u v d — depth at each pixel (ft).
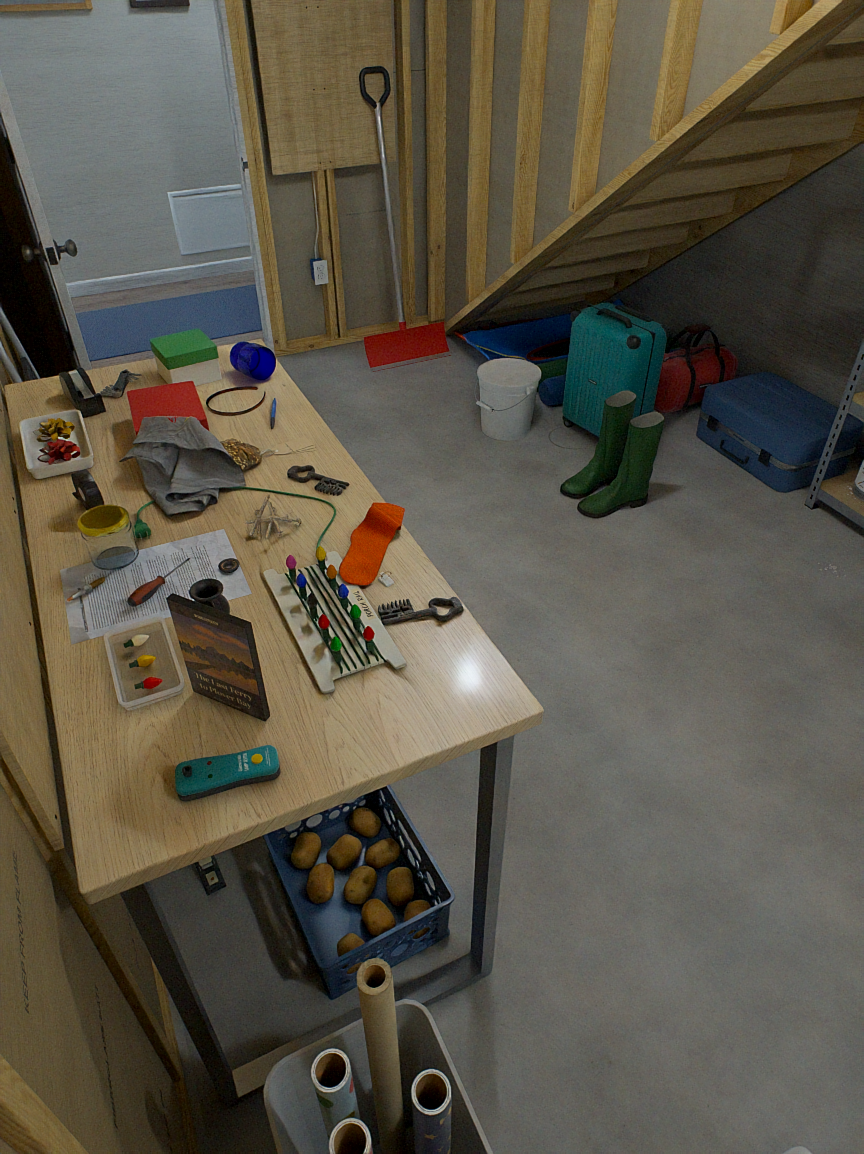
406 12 11.561
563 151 10.122
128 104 14.452
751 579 9.133
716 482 10.682
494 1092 5.187
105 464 5.636
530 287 13.053
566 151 10.067
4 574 4.016
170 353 6.354
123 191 15.198
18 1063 2.282
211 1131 5.032
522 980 5.722
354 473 5.540
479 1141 3.748
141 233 15.743
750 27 7.223
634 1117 5.082
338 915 6.079
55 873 3.518
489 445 11.443
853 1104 5.142
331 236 12.965
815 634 8.438
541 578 9.157
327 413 12.186
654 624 8.561
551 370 12.477
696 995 5.644
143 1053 4.279
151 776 3.602
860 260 10.314
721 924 6.035
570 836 6.604
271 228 12.460
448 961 5.825
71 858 3.919
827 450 9.703
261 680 3.689
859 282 10.411
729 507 10.235
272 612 4.442
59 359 12.220
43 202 14.748
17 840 3.013
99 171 14.846
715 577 9.162
